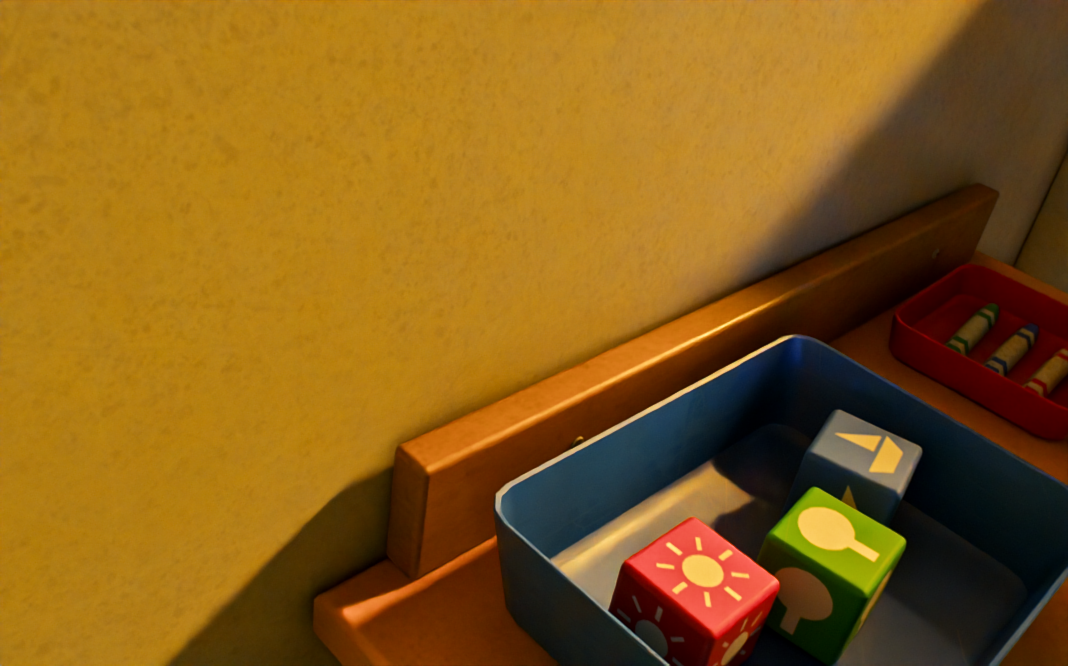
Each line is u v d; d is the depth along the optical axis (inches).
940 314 22.94
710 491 16.40
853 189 20.02
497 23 10.81
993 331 22.66
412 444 13.17
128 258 9.02
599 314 15.42
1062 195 30.85
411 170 11.01
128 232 8.89
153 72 8.29
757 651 13.68
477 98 11.17
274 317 10.66
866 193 20.61
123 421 9.91
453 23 10.36
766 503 16.36
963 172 24.39
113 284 9.04
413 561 13.70
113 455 10.04
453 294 12.64
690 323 16.90
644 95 13.38
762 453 17.48
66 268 8.62
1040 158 28.72
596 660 12.14
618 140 13.48
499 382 14.40
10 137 7.71
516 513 13.40
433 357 13.00
